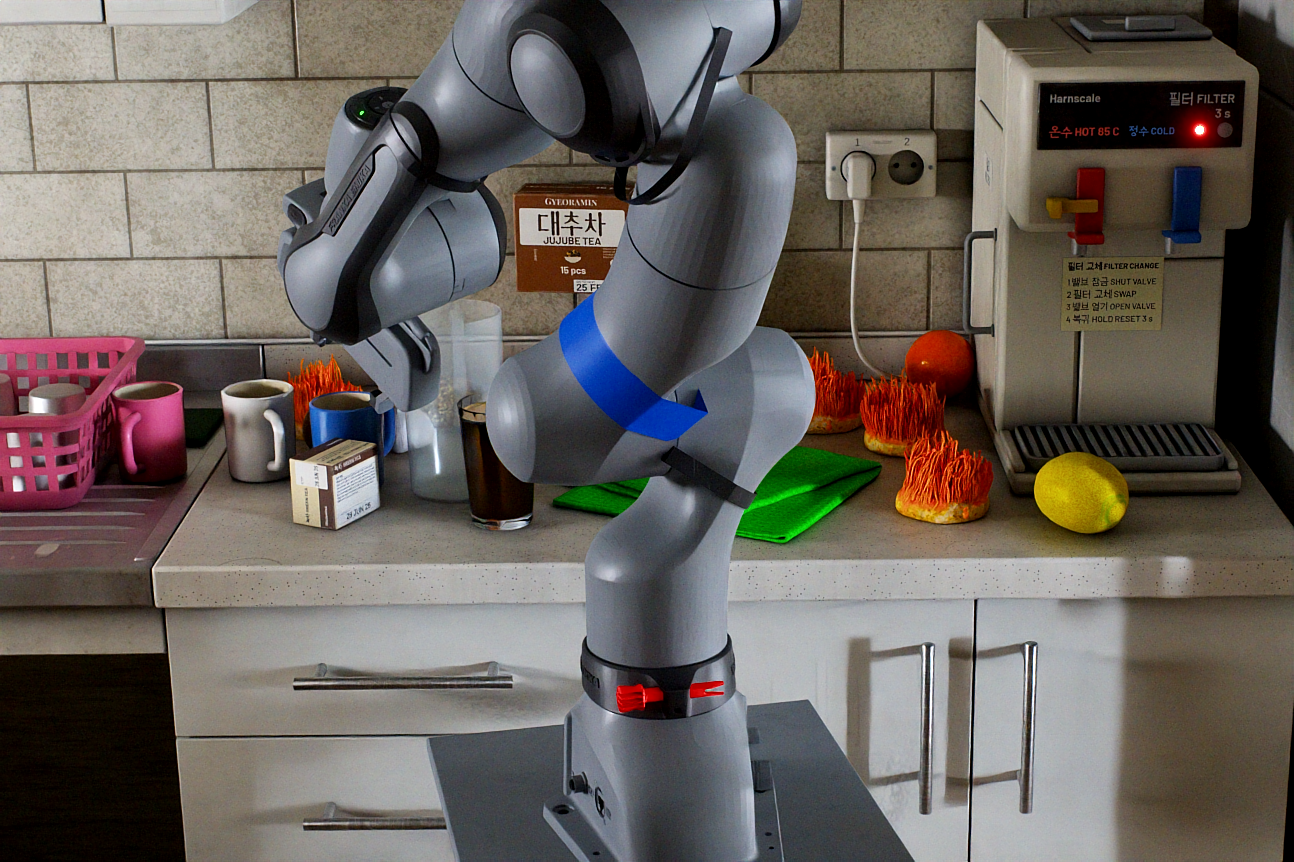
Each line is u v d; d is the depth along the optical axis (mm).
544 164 2557
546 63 1451
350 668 2137
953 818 2174
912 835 2180
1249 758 2151
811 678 2133
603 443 1669
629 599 1733
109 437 2361
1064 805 2168
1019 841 2180
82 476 2257
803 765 1902
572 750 1815
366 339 1991
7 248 2593
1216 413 2591
